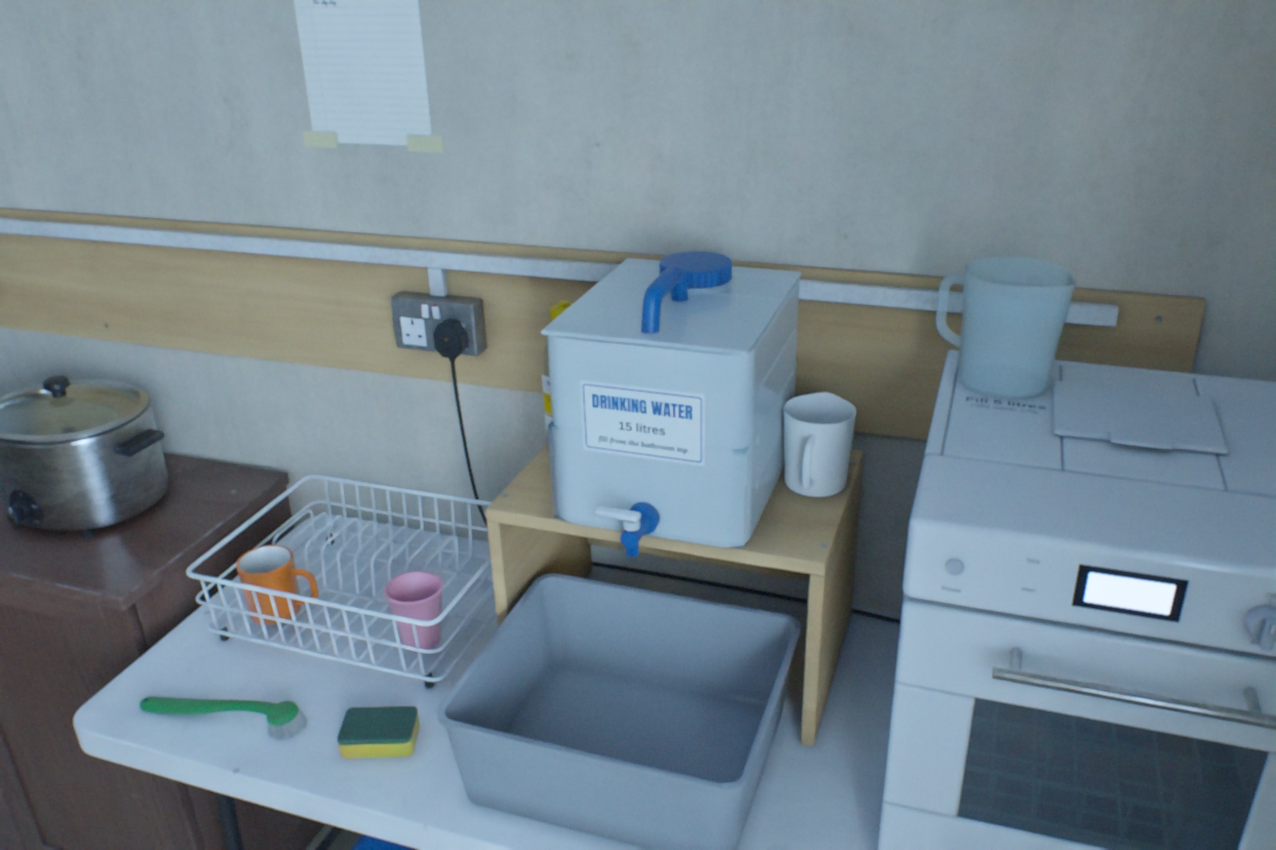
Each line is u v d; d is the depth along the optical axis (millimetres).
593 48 1448
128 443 1734
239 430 1973
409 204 1648
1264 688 928
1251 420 1139
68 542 1745
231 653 1565
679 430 1219
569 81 1479
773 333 1262
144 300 1899
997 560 962
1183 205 1286
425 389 1788
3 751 1924
